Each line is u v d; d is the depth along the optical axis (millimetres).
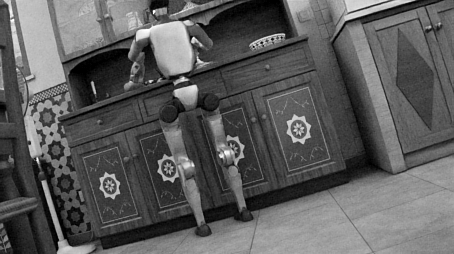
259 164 2310
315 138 2271
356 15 2049
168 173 2377
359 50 2091
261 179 2309
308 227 1620
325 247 1305
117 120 2416
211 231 2117
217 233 2027
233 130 2329
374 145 2338
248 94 2312
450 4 2028
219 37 2785
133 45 2166
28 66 3046
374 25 2083
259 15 2751
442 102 2043
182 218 2393
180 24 2131
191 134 2353
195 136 2350
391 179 1983
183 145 2130
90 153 2440
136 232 2429
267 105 2305
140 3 2722
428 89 2047
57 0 2748
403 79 2065
